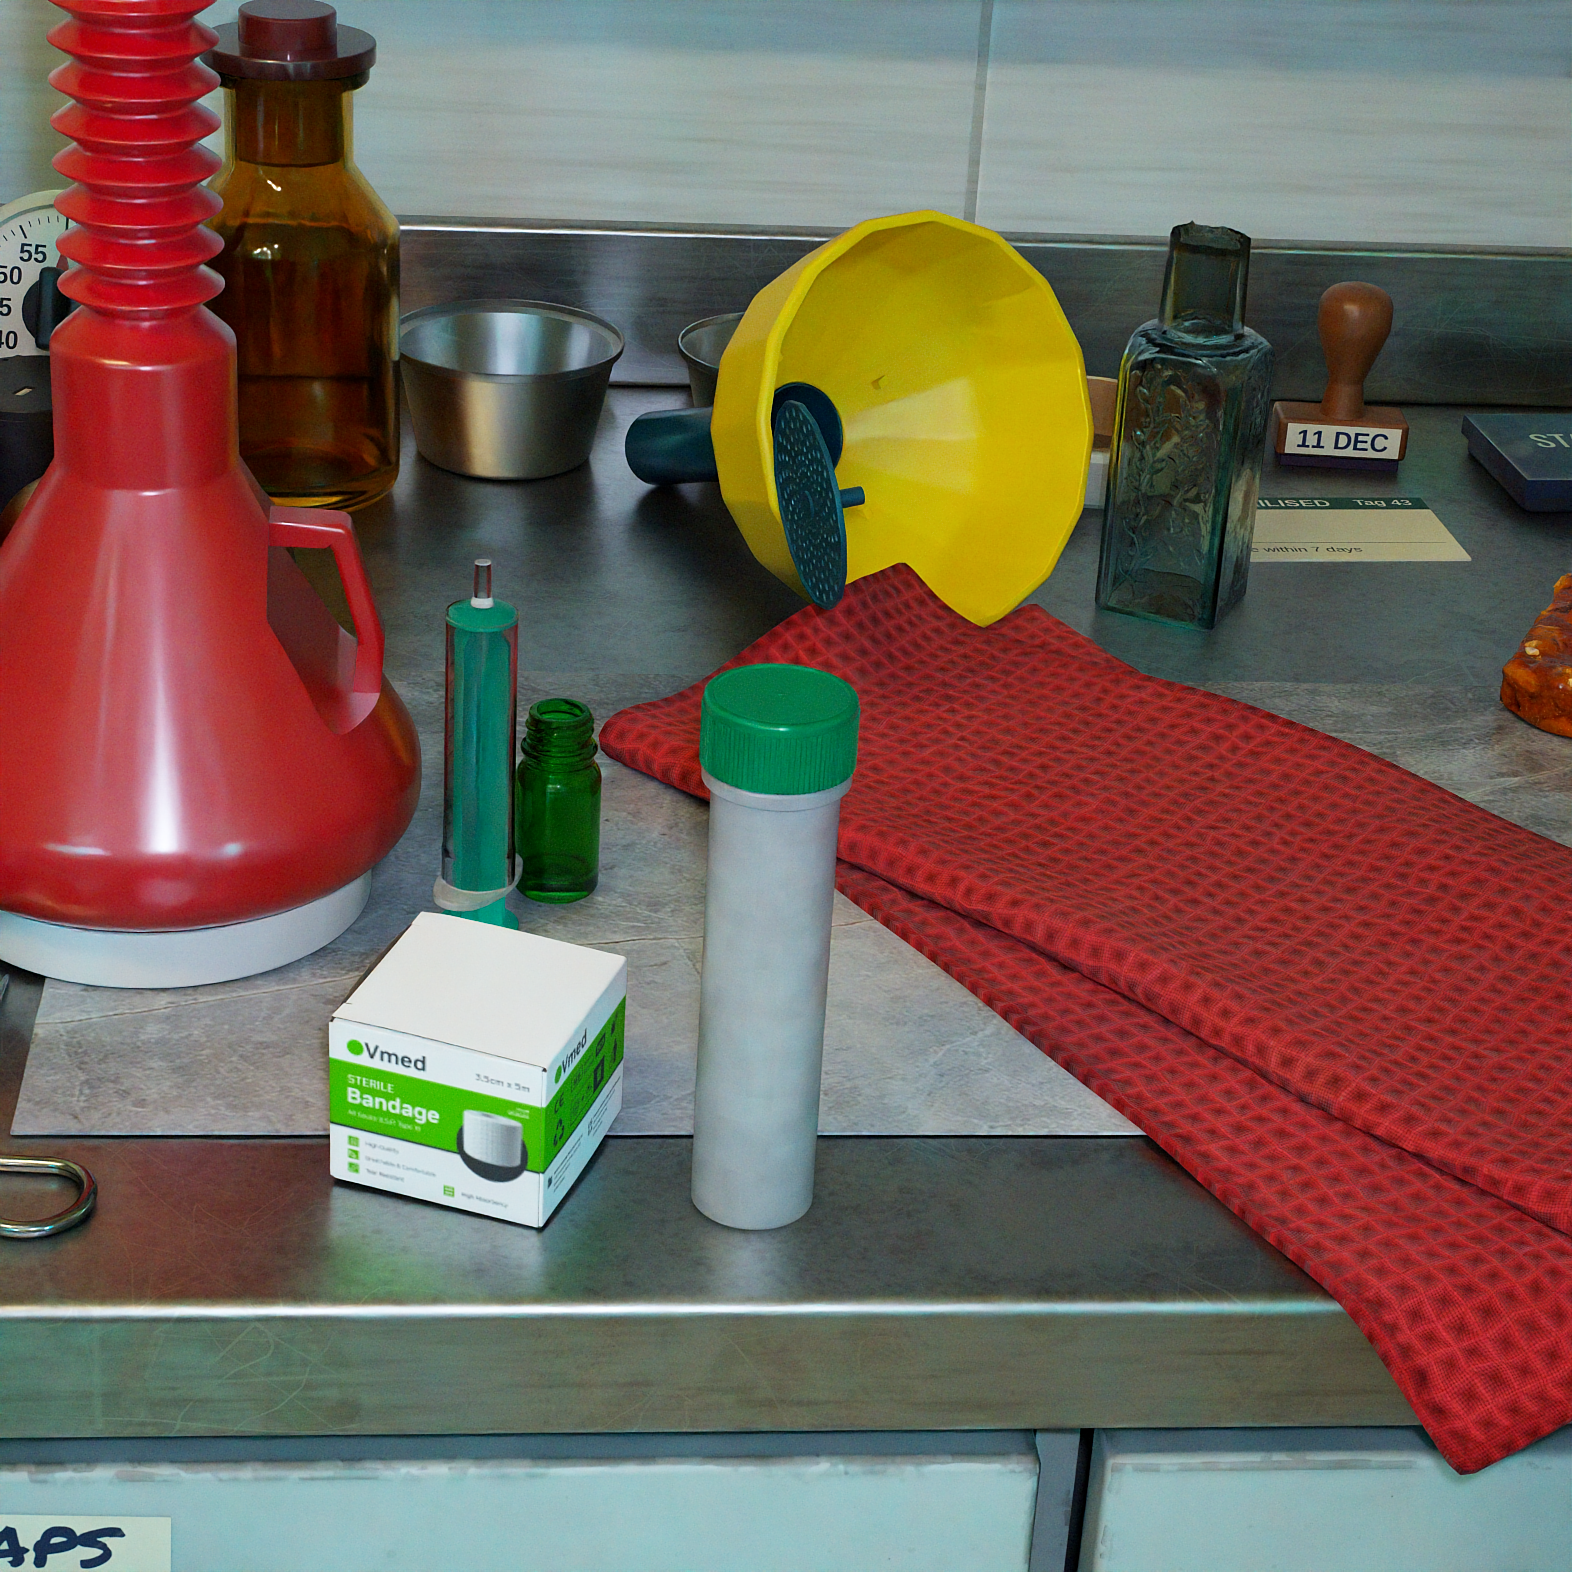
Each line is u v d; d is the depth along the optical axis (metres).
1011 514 1.033
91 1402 0.683
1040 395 1.029
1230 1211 0.728
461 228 1.161
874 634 0.963
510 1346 0.686
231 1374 0.683
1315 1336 0.703
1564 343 1.215
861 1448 0.717
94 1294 0.677
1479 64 1.182
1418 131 1.191
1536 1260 0.711
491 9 1.143
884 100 1.169
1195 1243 0.716
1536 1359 0.691
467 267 1.167
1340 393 1.147
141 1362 0.680
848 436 1.049
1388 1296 0.698
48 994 0.782
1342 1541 0.734
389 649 0.974
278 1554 0.710
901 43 1.160
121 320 0.752
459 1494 0.707
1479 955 0.819
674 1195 0.722
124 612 0.759
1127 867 0.852
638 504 1.090
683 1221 0.713
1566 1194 0.717
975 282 1.016
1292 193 1.197
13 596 0.770
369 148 1.161
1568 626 0.990
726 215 1.183
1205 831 0.874
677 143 1.170
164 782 0.758
